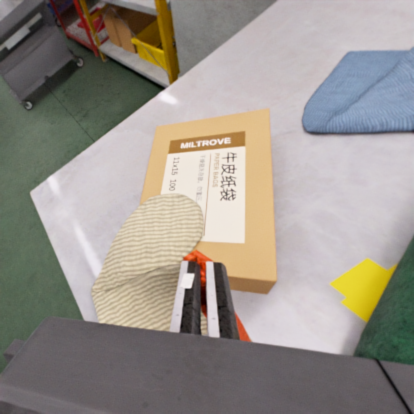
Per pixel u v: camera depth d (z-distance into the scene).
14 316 1.287
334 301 0.190
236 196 0.214
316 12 0.343
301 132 0.268
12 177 1.924
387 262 0.189
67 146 1.822
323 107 0.268
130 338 0.060
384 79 0.253
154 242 0.218
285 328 0.194
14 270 1.443
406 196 0.205
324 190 0.231
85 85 2.155
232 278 0.190
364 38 0.292
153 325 0.226
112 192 0.338
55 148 1.873
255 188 0.211
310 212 0.227
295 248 0.218
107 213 0.324
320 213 0.223
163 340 0.057
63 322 0.069
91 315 0.265
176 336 0.058
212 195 0.224
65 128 1.951
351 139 0.243
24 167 1.922
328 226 0.216
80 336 0.063
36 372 0.055
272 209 0.197
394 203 0.205
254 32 0.376
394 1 0.300
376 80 0.259
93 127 1.804
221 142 0.248
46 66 2.184
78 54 2.524
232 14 0.829
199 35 1.013
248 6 0.767
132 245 0.226
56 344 0.062
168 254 0.206
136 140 0.368
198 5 0.928
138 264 0.215
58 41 2.112
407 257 0.168
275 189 0.250
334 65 0.291
